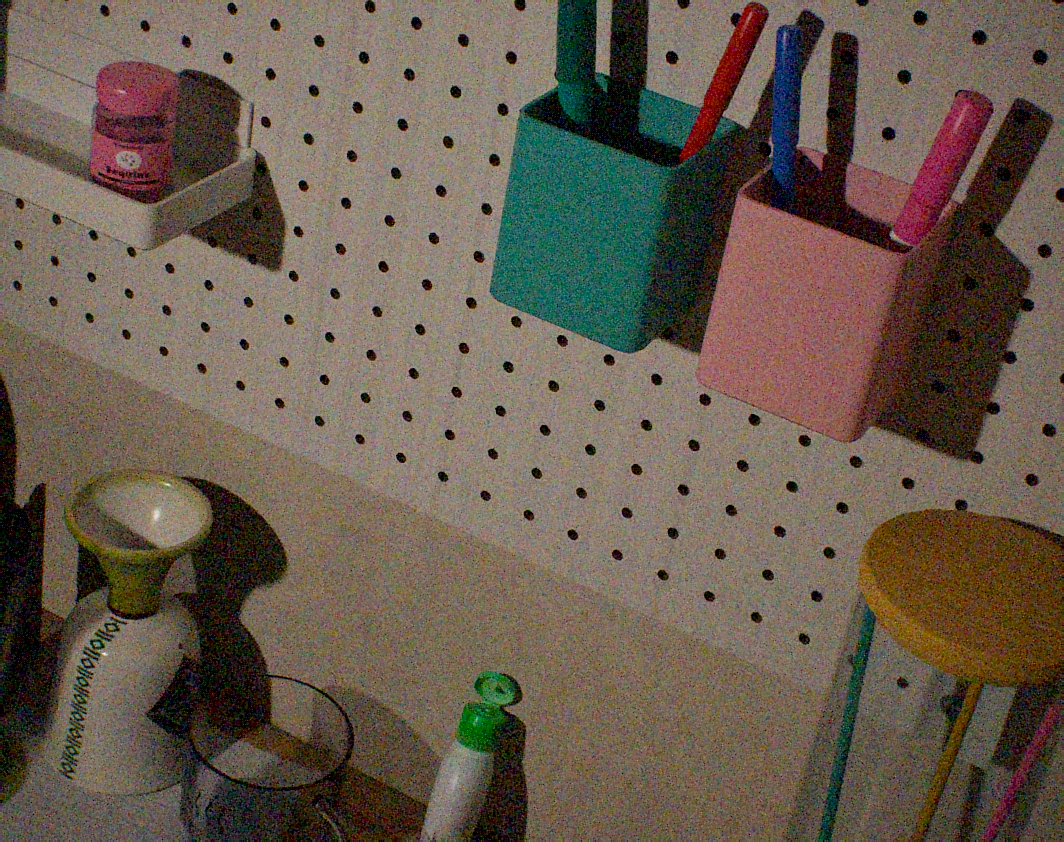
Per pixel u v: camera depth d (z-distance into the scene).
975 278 0.841
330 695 1.162
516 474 1.001
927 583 0.809
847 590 0.934
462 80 0.923
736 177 0.876
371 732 1.158
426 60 0.928
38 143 1.013
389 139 0.956
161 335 1.080
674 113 0.875
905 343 0.835
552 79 0.900
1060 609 0.809
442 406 1.007
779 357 0.820
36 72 1.043
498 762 1.118
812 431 0.909
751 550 0.951
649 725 1.055
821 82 0.839
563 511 0.996
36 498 1.141
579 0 0.835
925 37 0.809
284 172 0.995
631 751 1.068
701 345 0.919
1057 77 0.790
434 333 0.990
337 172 0.979
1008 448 0.865
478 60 0.915
